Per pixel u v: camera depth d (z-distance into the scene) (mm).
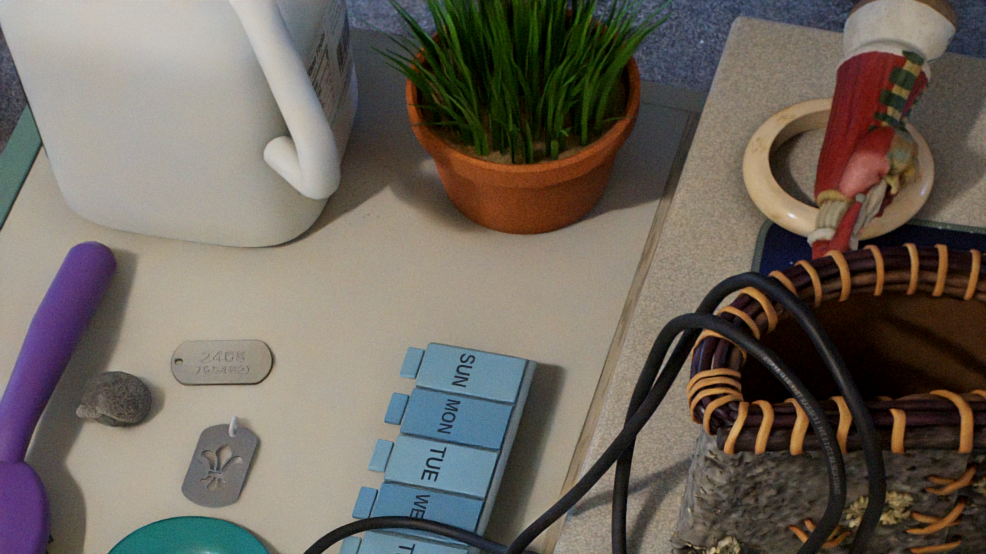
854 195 1057
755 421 858
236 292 1222
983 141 1120
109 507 1167
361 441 1176
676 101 1263
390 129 1265
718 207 1111
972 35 2285
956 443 867
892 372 962
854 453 892
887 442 864
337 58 1188
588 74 1099
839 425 858
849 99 1075
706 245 1101
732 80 1145
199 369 1198
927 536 973
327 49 1162
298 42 1107
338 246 1232
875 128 1063
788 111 1116
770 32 1157
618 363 1077
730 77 1146
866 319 924
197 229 1217
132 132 1143
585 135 1157
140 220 1221
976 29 2288
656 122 1258
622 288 1210
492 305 1210
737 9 2315
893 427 860
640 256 1219
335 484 1166
